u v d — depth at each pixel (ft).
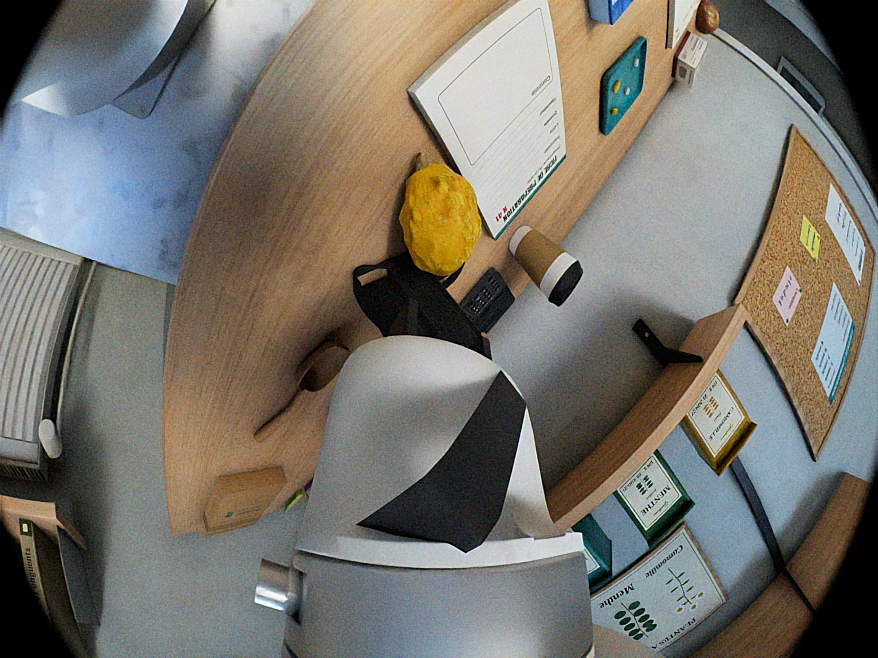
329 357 0.892
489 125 0.637
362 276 0.783
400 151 0.583
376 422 0.189
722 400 0.747
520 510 0.169
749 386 0.895
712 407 0.777
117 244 0.416
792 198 0.618
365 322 0.937
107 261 0.406
